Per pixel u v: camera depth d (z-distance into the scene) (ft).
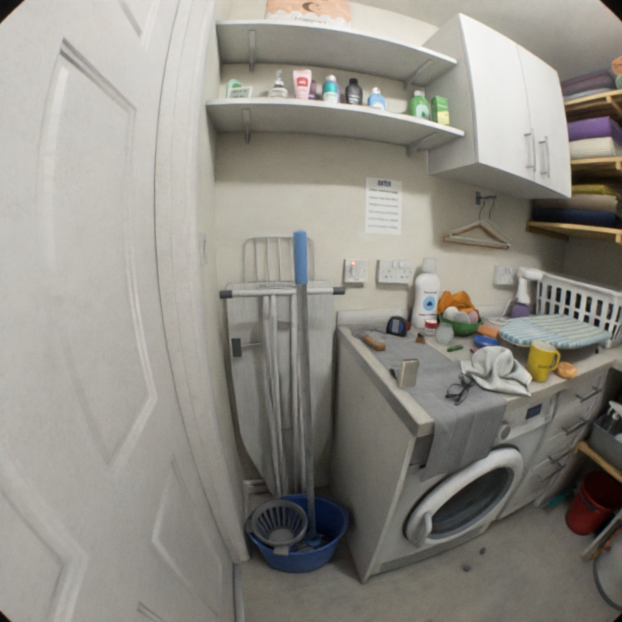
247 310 3.190
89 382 0.876
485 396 1.876
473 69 1.961
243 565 2.813
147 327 1.534
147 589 0.792
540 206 3.381
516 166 2.371
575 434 2.614
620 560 1.185
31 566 0.289
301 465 3.463
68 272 0.767
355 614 2.134
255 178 2.888
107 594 0.520
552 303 3.511
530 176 2.437
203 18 1.227
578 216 2.687
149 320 1.572
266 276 3.236
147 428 1.366
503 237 3.693
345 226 3.235
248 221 3.017
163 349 1.804
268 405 3.273
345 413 3.295
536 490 2.890
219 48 2.038
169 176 1.555
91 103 0.694
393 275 3.407
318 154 2.928
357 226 3.260
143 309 1.482
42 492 0.463
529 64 1.982
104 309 1.042
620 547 1.332
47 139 0.539
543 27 1.616
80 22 0.390
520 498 2.794
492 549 2.700
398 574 2.650
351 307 3.543
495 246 3.611
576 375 1.960
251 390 3.417
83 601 0.389
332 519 3.211
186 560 1.418
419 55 2.093
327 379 3.574
